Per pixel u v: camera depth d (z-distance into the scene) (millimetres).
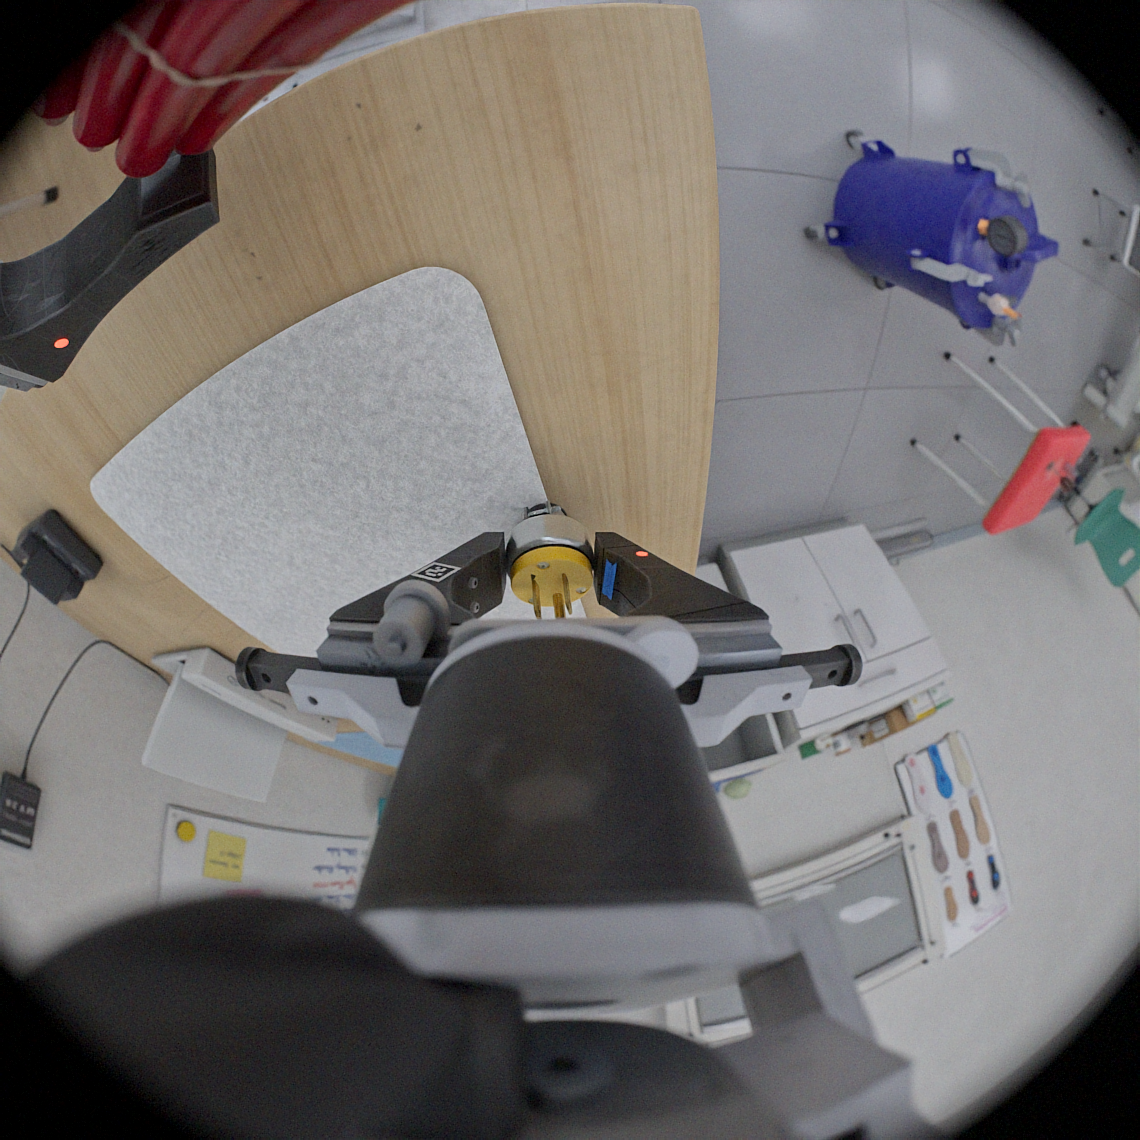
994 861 633
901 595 1073
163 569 184
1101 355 626
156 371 96
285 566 195
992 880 591
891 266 468
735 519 1336
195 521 157
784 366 876
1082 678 866
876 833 878
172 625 237
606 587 154
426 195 82
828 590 1153
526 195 87
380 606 102
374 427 140
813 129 403
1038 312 601
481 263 103
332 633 92
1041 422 992
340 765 683
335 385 123
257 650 88
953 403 952
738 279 698
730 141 456
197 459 130
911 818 854
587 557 166
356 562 200
